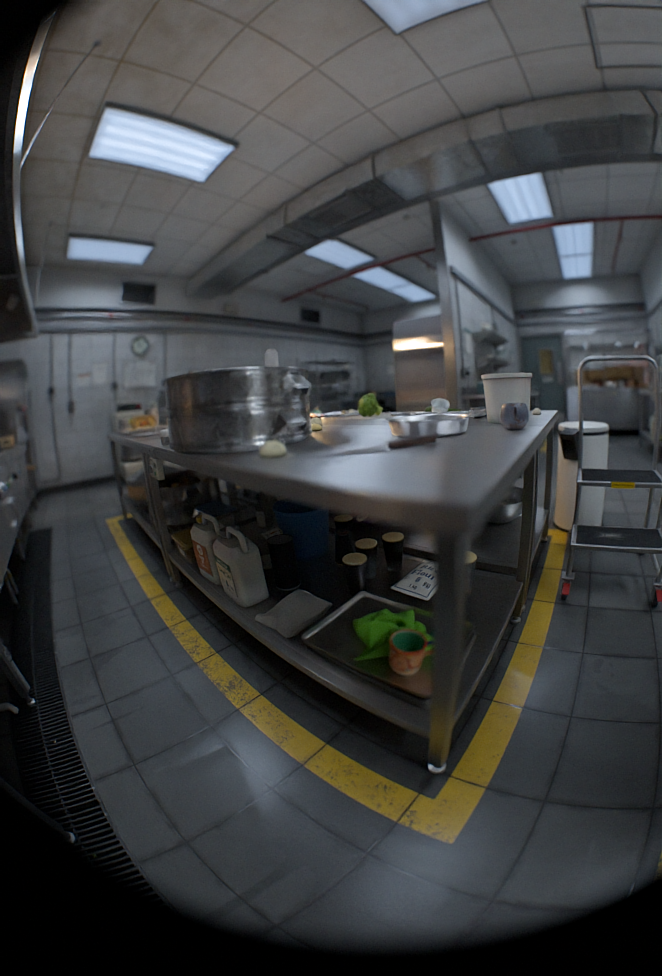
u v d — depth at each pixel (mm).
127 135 1209
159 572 1466
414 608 888
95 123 938
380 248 4436
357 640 762
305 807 367
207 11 490
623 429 5207
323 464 638
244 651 963
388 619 807
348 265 4913
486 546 1362
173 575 1323
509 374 1120
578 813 242
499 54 1019
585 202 2728
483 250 4493
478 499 379
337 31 886
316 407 6252
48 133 714
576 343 5445
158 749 429
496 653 920
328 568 1266
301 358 6807
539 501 2408
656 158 1412
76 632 781
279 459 713
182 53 740
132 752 377
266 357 1601
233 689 759
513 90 1344
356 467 596
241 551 970
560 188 2565
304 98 1473
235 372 817
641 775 262
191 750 470
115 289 3458
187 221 2825
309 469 597
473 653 719
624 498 2141
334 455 732
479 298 4110
